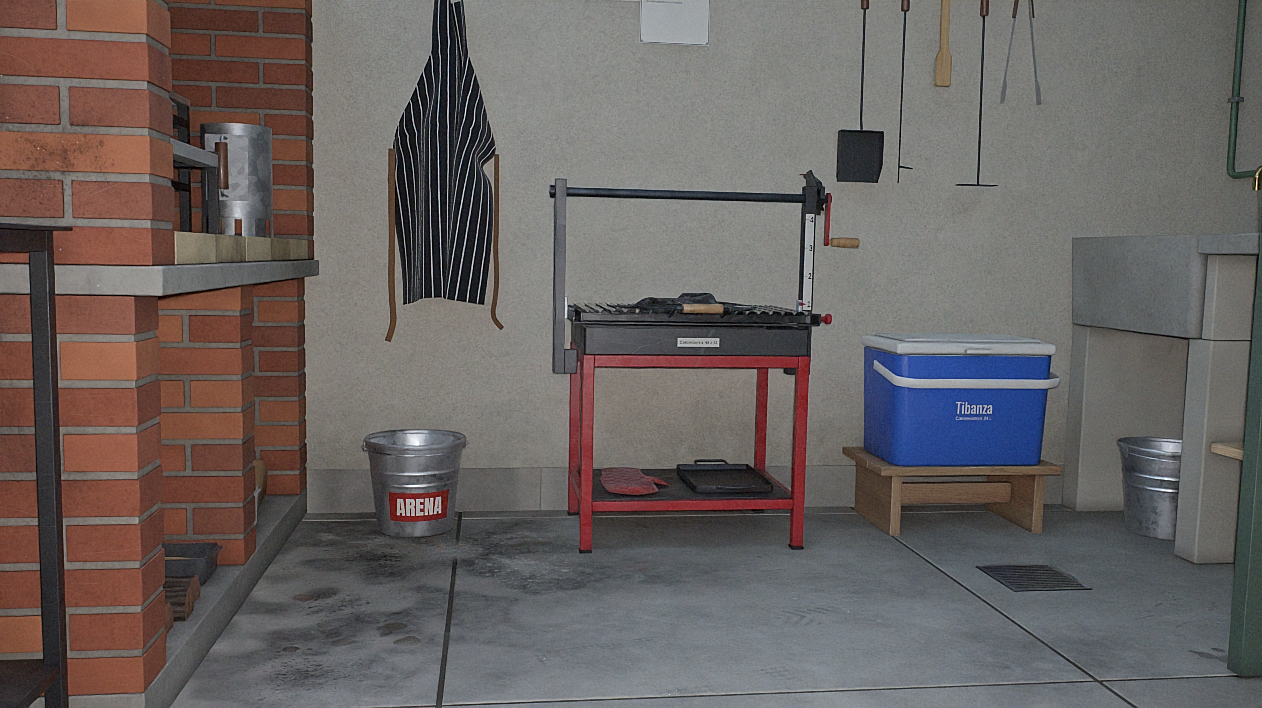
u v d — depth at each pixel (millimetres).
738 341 2773
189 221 2853
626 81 3149
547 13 3098
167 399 2281
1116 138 3377
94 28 1553
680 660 2052
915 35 3254
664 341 2747
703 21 3156
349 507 3157
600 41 3127
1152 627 2295
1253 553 1983
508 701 1852
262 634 2144
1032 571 2679
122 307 1597
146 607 1672
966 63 3285
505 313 3168
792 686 1938
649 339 2741
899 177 3292
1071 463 3376
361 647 2085
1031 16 3238
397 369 3141
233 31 2874
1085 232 3394
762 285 3267
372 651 2065
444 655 2060
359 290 3103
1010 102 3317
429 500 2887
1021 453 3038
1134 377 3327
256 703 1819
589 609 2336
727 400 3288
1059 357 3425
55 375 1538
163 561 1750
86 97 1561
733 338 2771
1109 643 2193
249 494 2377
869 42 3237
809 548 2866
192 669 1926
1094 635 2238
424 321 3138
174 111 2871
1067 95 3340
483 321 3162
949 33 3268
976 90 3298
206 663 1989
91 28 1552
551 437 3225
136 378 1611
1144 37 3356
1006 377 3001
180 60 2860
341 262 3089
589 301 3199
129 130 1577
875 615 2336
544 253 3166
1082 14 3321
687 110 3182
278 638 2124
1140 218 3415
